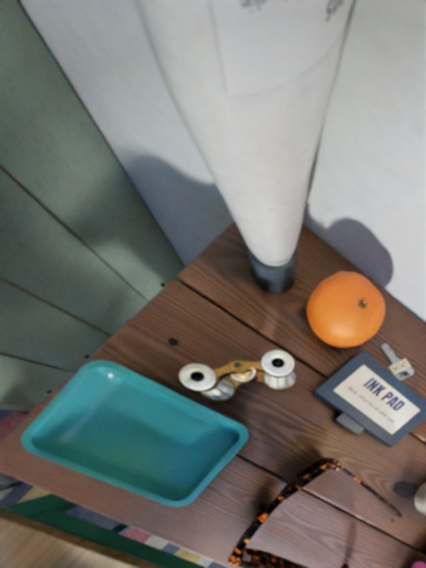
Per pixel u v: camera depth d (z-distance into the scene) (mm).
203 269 180
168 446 189
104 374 167
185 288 180
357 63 100
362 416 199
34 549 259
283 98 74
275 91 71
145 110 172
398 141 115
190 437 191
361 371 193
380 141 119
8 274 241
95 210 253
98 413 178
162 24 57
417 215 140
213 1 53
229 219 232
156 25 58
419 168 120
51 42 163
